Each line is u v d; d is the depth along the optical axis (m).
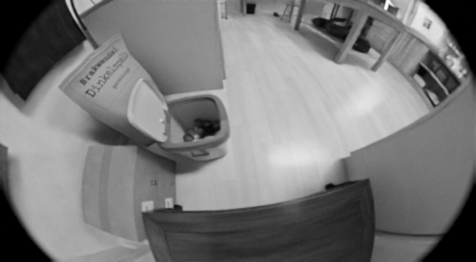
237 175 0.604
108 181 0.302
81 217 0.236
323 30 1.204
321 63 1.058
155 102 0.369
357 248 0.198
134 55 0.505
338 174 0.585
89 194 0.270
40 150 0.167
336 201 0.304
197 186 0.577
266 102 0.806
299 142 0.678
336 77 0.959
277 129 0.717
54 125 0.240
